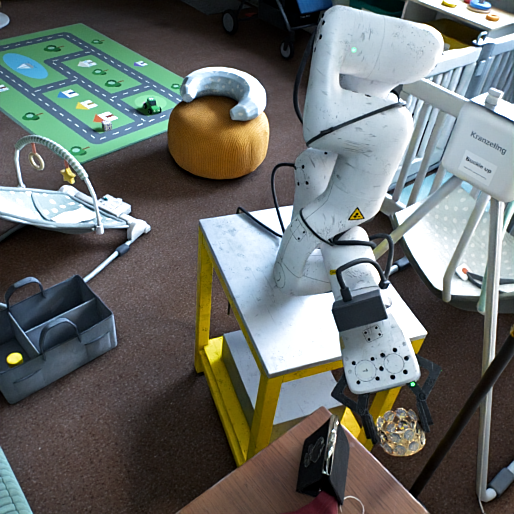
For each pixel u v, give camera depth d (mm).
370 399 1663
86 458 1440
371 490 853
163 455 1466
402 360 733
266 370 982
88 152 2539
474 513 1426
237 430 1379
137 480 1408
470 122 1016
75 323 1694
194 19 4030
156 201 2313
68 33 3590
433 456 1095
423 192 2541
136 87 3090
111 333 1666
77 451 1452
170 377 1655
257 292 1122
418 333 1079
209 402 1602
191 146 2296
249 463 868
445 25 3094
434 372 732
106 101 2931
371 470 878
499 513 1433
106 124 2673
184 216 2253
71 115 2782
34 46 3383
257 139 2343
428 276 1495
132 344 1735
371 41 697
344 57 707
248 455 1216
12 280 1894
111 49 3459
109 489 1384
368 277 771
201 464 1457
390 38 699
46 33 3555
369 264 782
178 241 2131
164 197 2339
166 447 1484
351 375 749
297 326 1063
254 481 847
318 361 1005
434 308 1985
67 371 1620
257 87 2322
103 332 1635
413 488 1189
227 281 1139
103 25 3769
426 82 1975
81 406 1553
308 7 3445
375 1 3394
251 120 2350
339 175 753
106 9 4014
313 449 849
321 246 820
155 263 2026
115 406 1563
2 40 3405
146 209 2265
